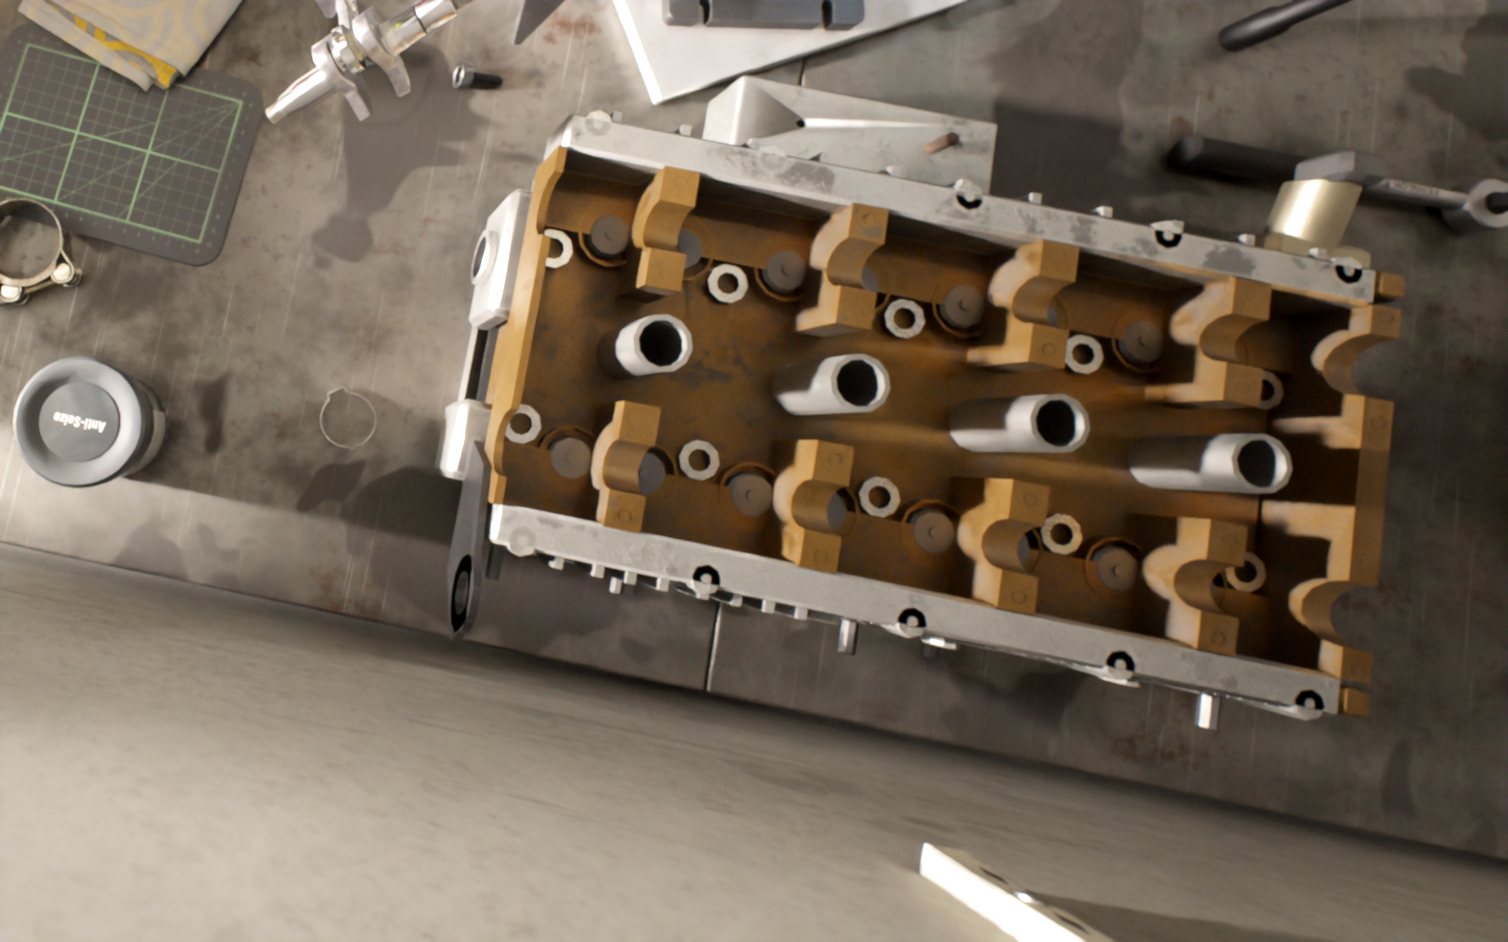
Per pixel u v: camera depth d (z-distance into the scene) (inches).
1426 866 17.73
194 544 18.98
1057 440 14.52
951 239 15.60
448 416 17.40
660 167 15.10
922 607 14.26
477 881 8.41
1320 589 14.75
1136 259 14.89
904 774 16.42
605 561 14.36
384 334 19.44
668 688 20.09
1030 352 14.68
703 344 16.06
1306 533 15.00
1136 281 15.78
